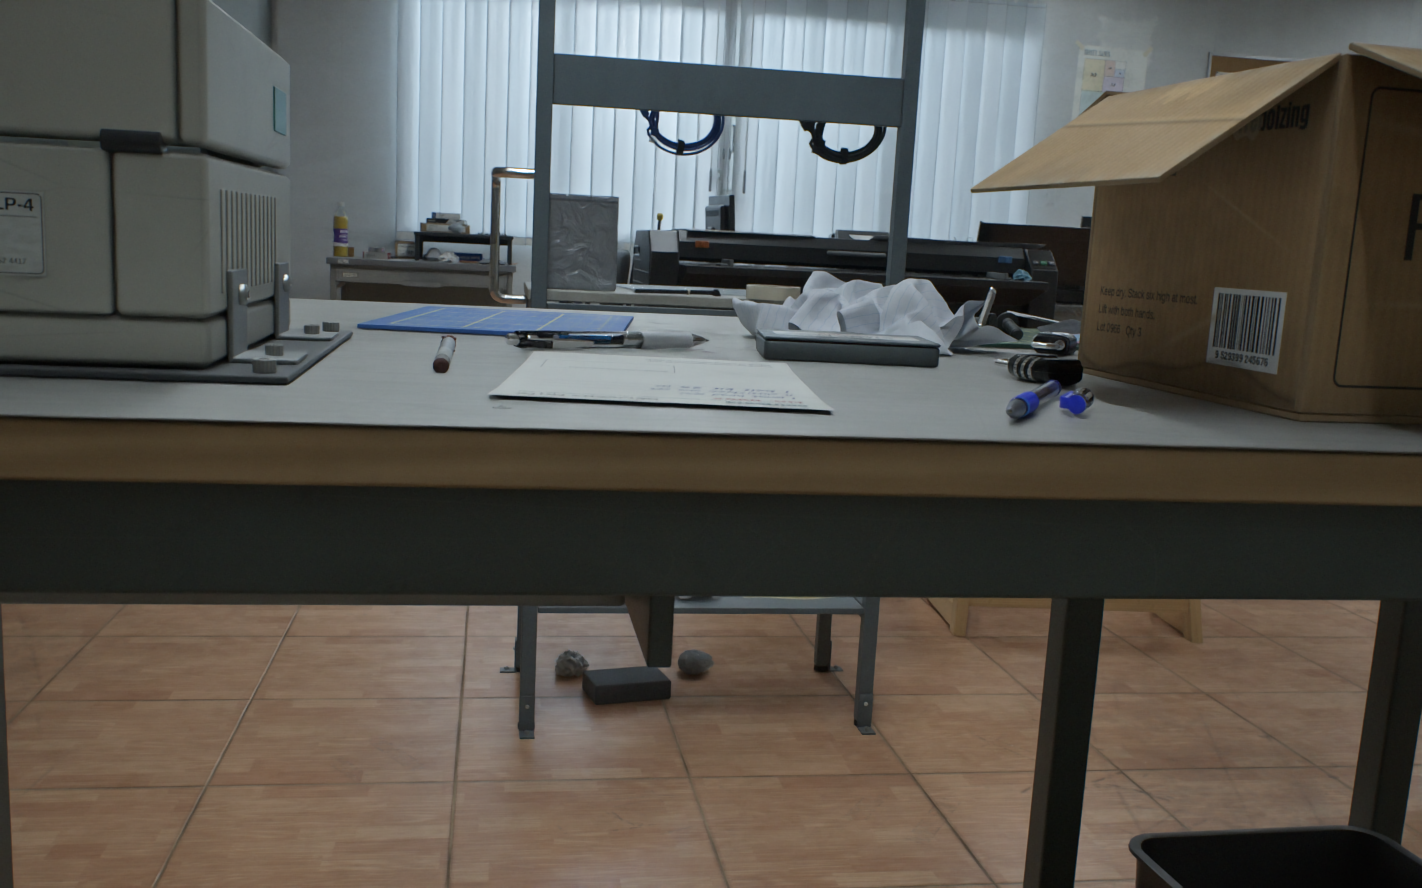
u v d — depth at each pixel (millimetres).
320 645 2842
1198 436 545
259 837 1948
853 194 7160
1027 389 702
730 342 922
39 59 528
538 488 482
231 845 1919
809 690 2715
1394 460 535
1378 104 595
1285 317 627
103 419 454
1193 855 1292
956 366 821
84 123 535
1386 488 537
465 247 6962
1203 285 693
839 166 7136
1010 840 2067
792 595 543
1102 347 795
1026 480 511
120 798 2054
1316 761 2467
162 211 546
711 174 6943
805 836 2044
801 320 928
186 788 2101
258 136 661
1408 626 1338
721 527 531
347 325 898
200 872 1835
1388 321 616
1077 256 4801
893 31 7050
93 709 2413
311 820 2012
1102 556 560
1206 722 2647
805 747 2406
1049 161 729
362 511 507
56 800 2035
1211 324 686
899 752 2405
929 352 802
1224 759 2453
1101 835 2102
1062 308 4798
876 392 649
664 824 2060
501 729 2417
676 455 487
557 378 631
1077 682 1289
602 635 3015
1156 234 738
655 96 2250
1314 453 530
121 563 496
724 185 7141
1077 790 1311
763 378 681
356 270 6227
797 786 2231
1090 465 514
